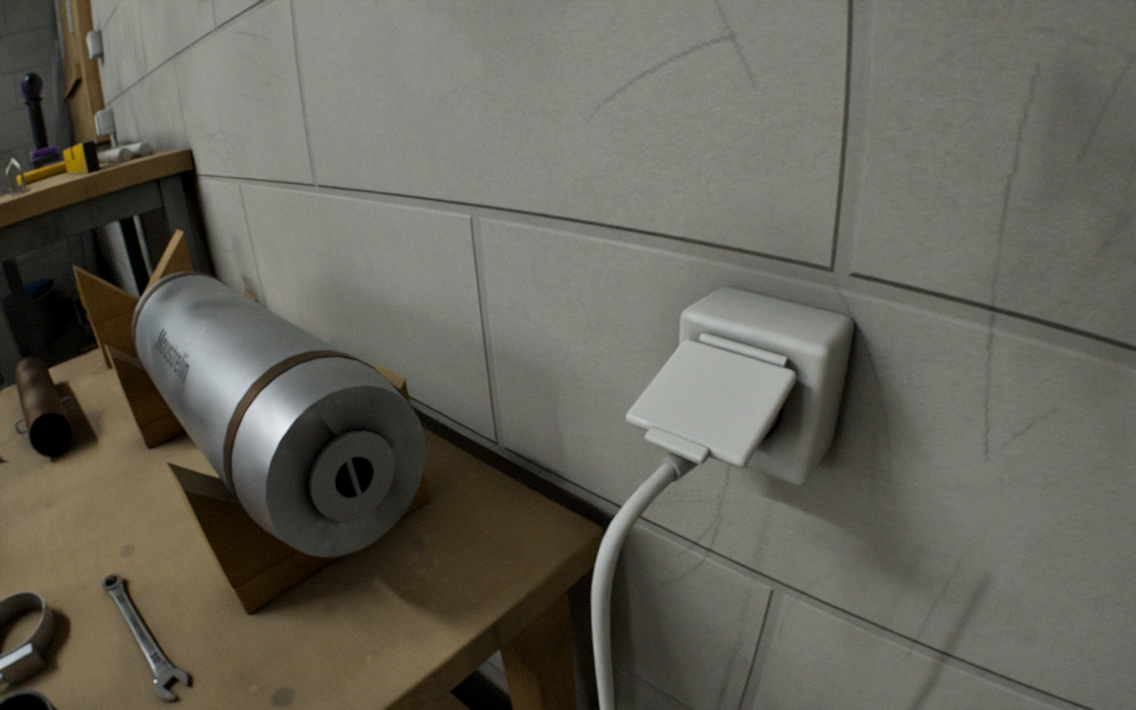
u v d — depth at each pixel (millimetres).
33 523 383
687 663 433
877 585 291
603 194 321
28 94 927
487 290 421
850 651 319
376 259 512
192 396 319
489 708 810
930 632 276
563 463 438
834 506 294
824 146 232
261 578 328
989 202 195
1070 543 209
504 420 468
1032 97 169
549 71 312
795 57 225
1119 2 132
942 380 233
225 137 683
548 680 445
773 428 263
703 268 297
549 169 340
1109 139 154
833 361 232
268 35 514
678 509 375
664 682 465
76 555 357
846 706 336
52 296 2366
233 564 311
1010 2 160
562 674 461
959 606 259
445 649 311
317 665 296
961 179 199
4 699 203
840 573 306
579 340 377
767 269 273
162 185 800
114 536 381
